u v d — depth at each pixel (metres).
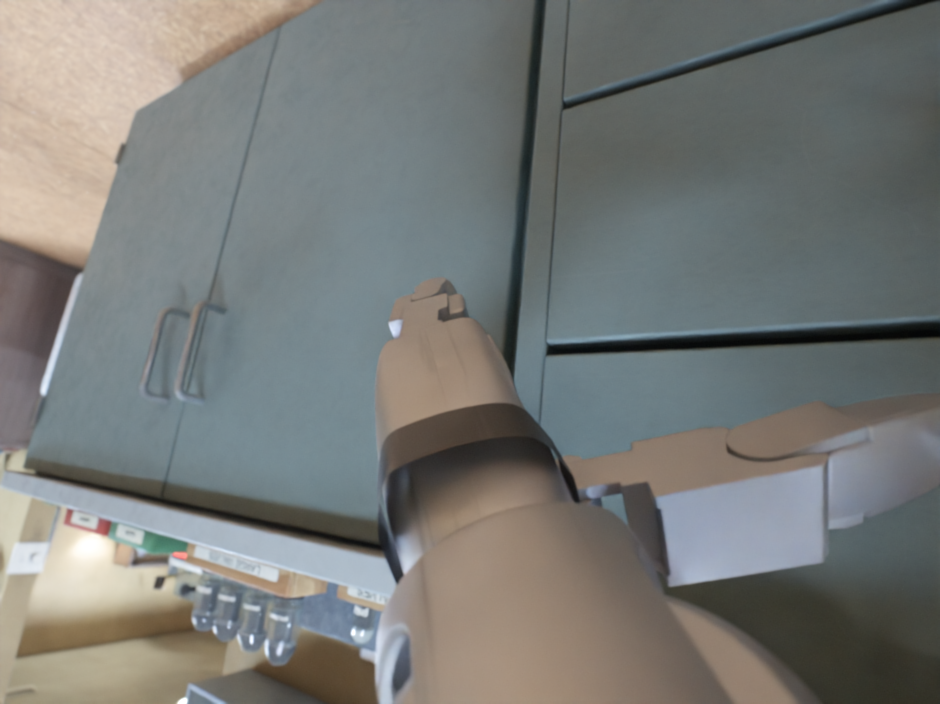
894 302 0.202
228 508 0.556
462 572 0.077
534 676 0.058
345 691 1.036
